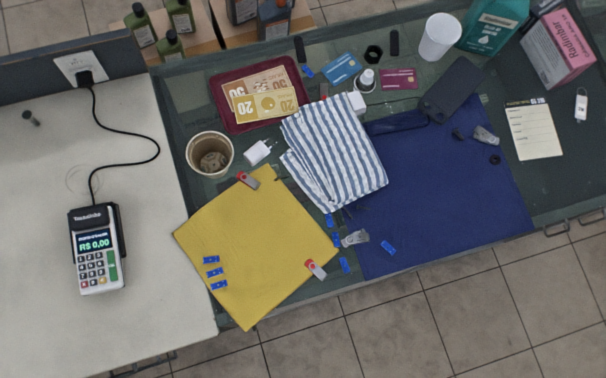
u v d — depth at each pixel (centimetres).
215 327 101.0
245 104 112.9
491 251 206.2
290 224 107.0
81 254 98.4
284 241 106.3
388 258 107.3
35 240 102.5
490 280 203.1
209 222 105.7
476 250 189.6
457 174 113.5
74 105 110.4
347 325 194.0
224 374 186.0
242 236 105.9
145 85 112.9
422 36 117.1
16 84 102.9
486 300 200.9
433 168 113.4
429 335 195.6
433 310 198.1
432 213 110.7
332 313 194.7
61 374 96.5
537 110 119.2
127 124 110.3
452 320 197.8
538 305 202.1
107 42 99.1
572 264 207.6
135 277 102.2
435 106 115.4
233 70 113.9
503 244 207.4
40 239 102.6
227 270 103.8
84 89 111.5
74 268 101.7
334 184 107.3
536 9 117.6
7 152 106.6
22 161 106.3
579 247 209.7
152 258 103.4
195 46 177.7
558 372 195.9
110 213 101.0
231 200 107.5
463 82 115.9
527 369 195.3
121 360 98.0
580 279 206.2
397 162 113.1
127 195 106.3
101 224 98.5
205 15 181.1
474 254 205.3
